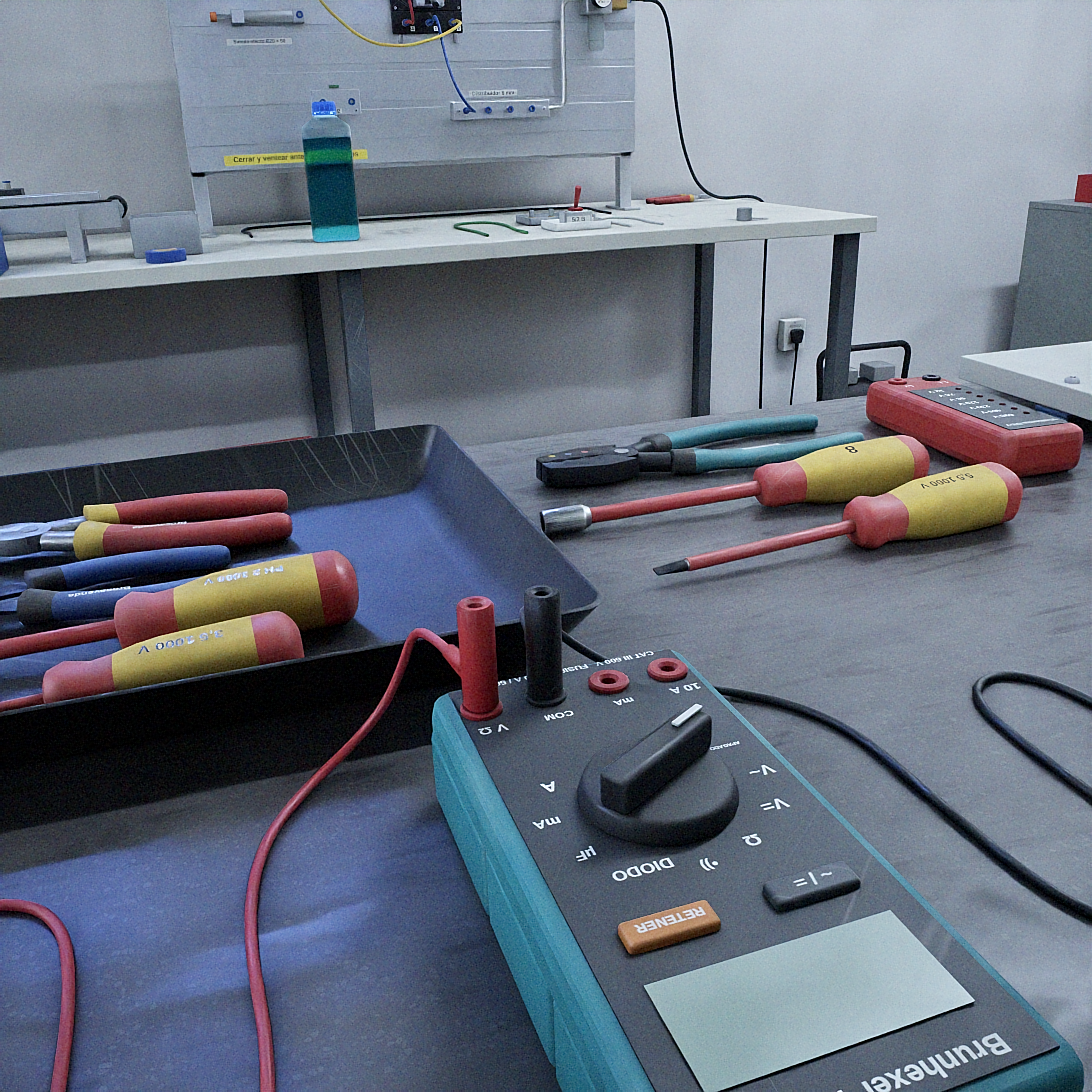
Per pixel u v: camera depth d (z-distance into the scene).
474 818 0.281
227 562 0.514
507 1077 0.241
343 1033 0.254
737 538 0.542
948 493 0.522
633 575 0.503
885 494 0.528
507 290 2.711
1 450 2.442
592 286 2.784
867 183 2.944
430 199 2.562
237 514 0.575
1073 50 3.008
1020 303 3.099
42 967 0.276
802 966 0.213
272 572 0.437
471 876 0.300
